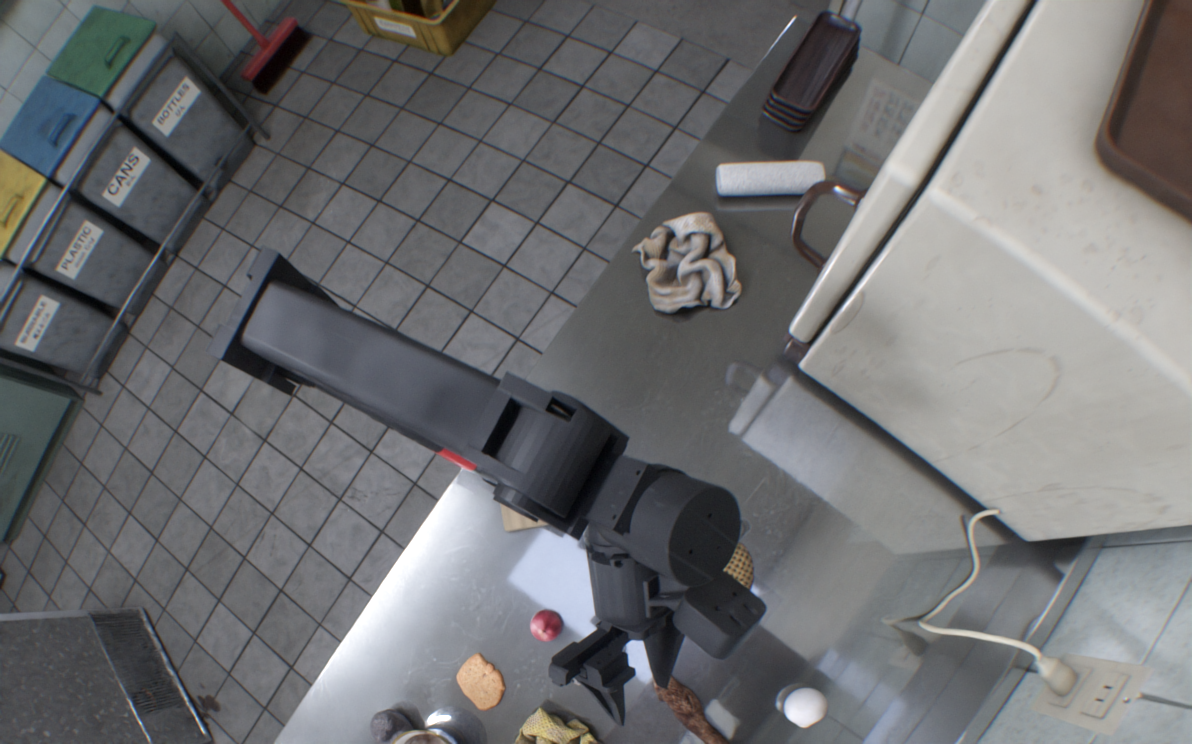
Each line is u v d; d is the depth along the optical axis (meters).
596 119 1.547
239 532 1.781
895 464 0.611
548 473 0.362
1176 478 0.310
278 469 1.754
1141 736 0.326
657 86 1.503
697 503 0.341
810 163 0.606
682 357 0.673
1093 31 0.258
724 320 0.662
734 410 0.658
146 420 1.889
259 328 0.401
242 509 1.781
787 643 0.639
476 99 1.637
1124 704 0.357
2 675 1.252
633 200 1.519
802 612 0.635
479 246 1.623
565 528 0.393
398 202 1.688
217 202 1.855
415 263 1.667
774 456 0.646
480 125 1.632
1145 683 0.347
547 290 1.575
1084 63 0.261
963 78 0.286
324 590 1.707
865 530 0.619
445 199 1.651
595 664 0.428
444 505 0.738
